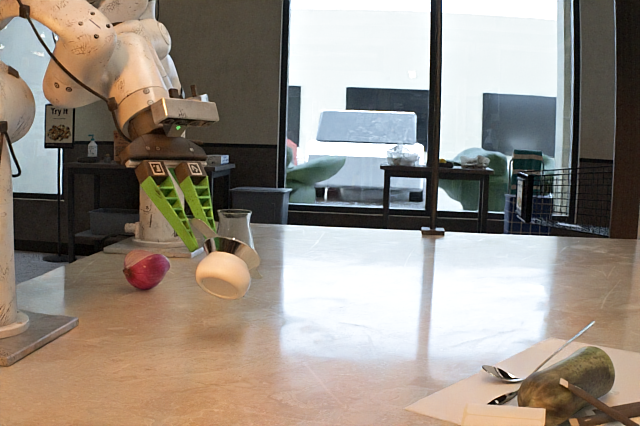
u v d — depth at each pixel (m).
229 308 1.035
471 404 0.507
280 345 0.863
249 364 0.787
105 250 1.441
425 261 1.463
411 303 1.097
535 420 0.477
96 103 5.697
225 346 0.850
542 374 0.596
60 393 0.657
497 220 5.345
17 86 0.833
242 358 0.807
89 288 1.116
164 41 1.122
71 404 0.632
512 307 1.073
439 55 1.821
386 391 0.712
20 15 0.814
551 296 1.148
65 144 5.528
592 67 5.127
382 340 0.895
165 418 0.620
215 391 0.697
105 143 5.715
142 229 1.487
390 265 1.411
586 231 3.526
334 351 0.845
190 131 5.608
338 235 1.799
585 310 1.049
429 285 1.230
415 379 0.748
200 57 5.541
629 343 0.864
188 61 5.557
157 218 1.469
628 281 1.269
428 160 5.426
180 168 0.910
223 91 5.541
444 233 1.843
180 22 5.536
